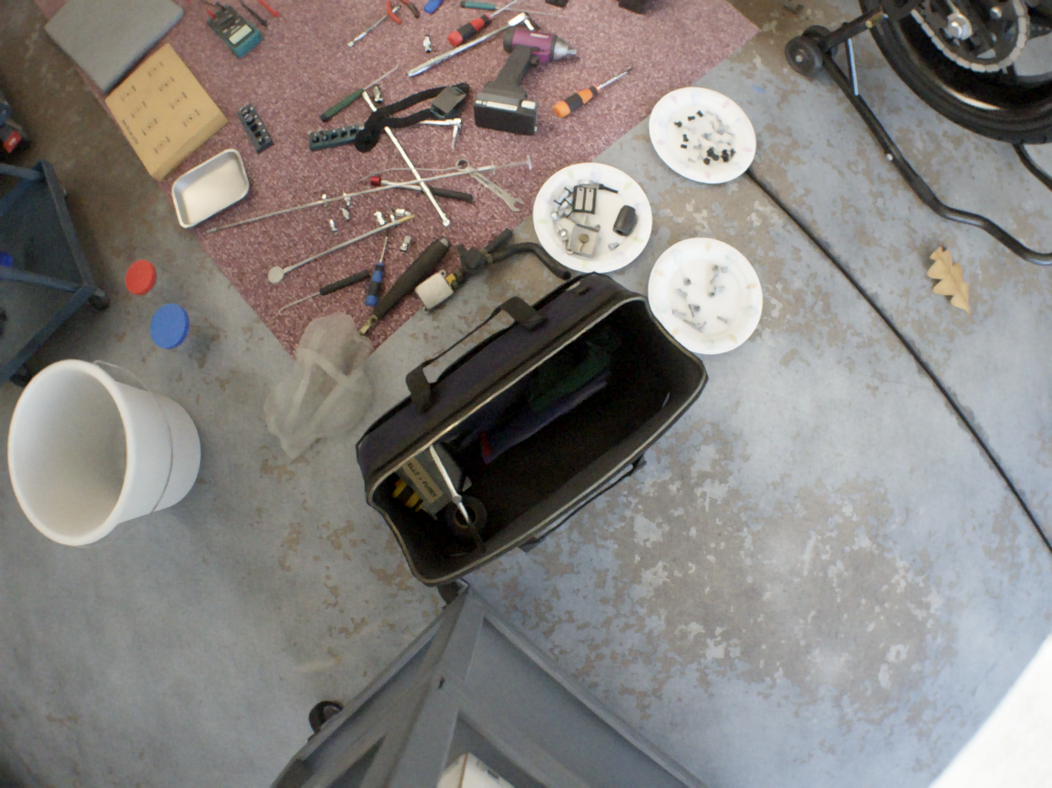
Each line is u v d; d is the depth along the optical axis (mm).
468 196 1056
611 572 1028
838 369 1051
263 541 1033
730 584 1025
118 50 1076
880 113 1090
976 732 994
